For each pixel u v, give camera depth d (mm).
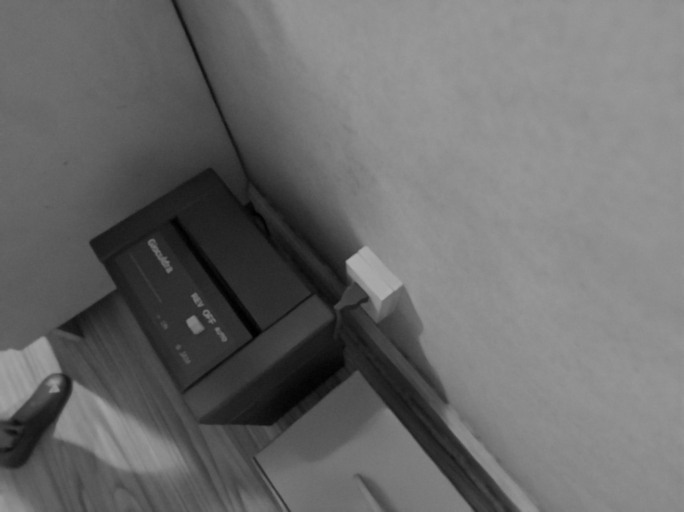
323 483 546
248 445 800
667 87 131
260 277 517
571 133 172
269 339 482
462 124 225
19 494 767
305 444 568
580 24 141
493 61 181
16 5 402
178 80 590
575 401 316
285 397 672
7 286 656
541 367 327
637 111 144
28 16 417
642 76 135
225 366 469
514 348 346
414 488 541
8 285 656
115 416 828
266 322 491
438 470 550
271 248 535
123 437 810
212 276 532
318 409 588
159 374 864
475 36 181
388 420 580
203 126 684
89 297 810
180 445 802
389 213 385
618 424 285
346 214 493
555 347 291
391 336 713
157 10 499
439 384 646
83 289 782
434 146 259
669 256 170
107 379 861
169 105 611
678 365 203
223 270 522
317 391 843
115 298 943
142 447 801
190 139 686
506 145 208
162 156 673
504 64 178
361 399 593
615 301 213
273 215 850
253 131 606
